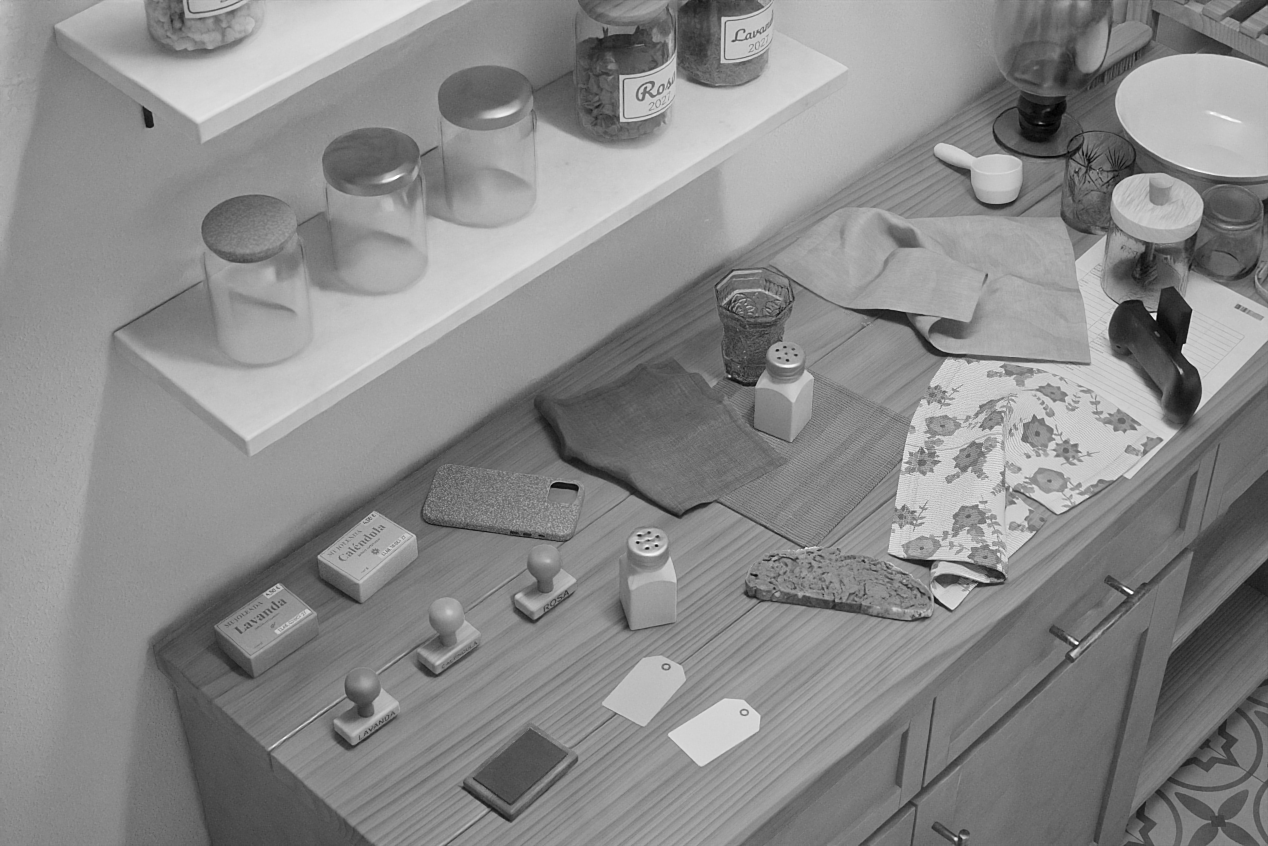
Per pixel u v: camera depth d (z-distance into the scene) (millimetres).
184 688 2096
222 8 1625
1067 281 2507
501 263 1963
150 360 1869
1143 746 2722
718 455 2294
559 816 1957
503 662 2092
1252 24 2841
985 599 2149
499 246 1981
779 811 1962
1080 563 2215
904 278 2456
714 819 1954
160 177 1855
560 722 2038
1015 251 2534
